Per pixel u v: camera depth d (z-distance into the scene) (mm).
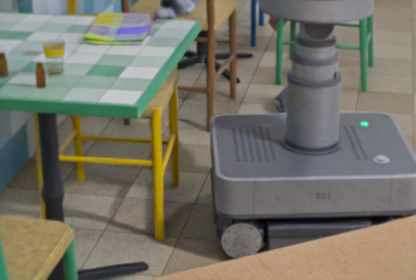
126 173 3577
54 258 2120
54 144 2592
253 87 4425
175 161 3426
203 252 3035
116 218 3248
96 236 3132
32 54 2483
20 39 2608
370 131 3198
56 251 2141
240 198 2885
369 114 3339
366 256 1942
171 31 2659
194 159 3691
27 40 2598
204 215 3267
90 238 3119
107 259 2995
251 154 3025
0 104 2194
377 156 2986
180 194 3415
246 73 4605
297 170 2918
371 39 4632
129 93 2207
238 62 4757
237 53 4771
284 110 4031
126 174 3569
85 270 2826
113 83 2270
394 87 4427
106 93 2208
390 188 2890
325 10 2763
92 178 3538
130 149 3780
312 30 2894
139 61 2419
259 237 2949
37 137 3032
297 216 2918
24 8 3525
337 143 3072
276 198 2889
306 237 2952
